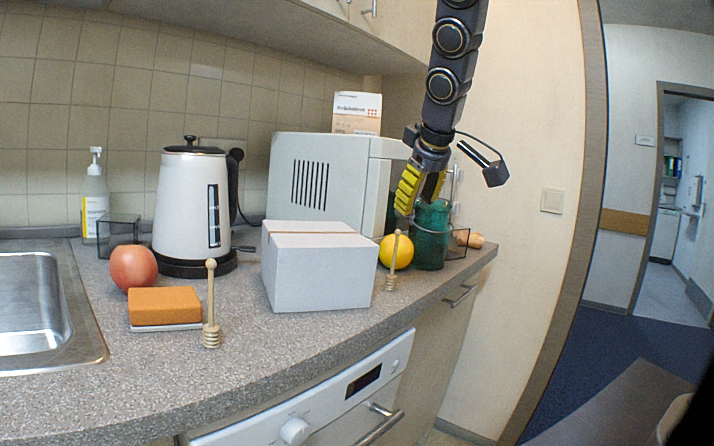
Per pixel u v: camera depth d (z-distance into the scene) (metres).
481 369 1.016
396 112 1.338
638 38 1.659
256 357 0.348
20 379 0.209
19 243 0.542
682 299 1.672
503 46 0.980
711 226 1.426
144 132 0.767
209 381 0.293
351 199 0.721
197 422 0.262
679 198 2.762
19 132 0.557
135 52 0.719
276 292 0.460
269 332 0.408
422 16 0.958
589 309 2.032
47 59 0.576
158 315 0.367
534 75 0.906
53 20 0.565
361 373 0.453
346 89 1.232
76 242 0.631
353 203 0.717
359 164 0.705
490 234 1.044
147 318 0.361
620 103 1.900
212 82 0.873
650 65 1.610
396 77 1.330
